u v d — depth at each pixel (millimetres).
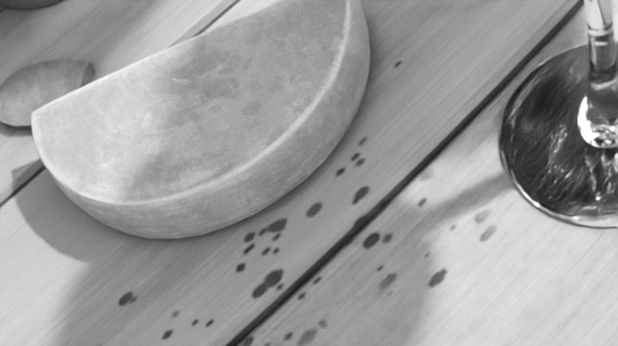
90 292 284
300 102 270
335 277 255
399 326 236
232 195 266
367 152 283
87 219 307
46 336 277
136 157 281
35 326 281
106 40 375
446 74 292
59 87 351
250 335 252
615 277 221
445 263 244
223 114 278
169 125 284
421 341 230
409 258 250
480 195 255
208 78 291
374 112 293
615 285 219
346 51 279
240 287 264
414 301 240
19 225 317
